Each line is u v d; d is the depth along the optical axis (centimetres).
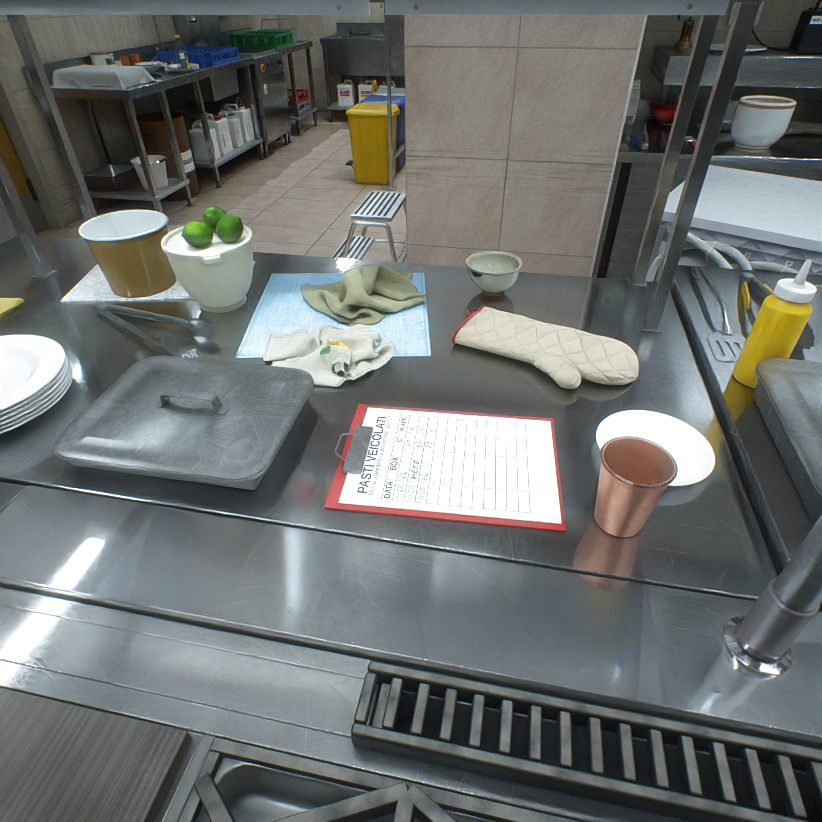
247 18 624.8
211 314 116.6
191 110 537.0
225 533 69.8
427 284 127.1
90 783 47.9
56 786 47.8
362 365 98.2
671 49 233.9
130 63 452.2
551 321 113.0
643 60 250.6
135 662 58.2
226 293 112.4
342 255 283.1
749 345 88.7
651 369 98.9
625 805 47.3
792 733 51.1
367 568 65.5
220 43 554.6
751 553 67.3
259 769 51.1
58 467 80.3
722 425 87.6
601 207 218.2
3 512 72.9
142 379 90.1
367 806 45.1
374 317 111.9
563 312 116.0
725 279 123.3
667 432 84.0
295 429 86.6
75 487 77.1
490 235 234.0
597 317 114.1
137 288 120.5
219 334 110.0
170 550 67.8
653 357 102.0
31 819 45.9
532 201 222.0
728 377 93.3
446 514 72.2
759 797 45.8
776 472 75.4
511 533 70.1
